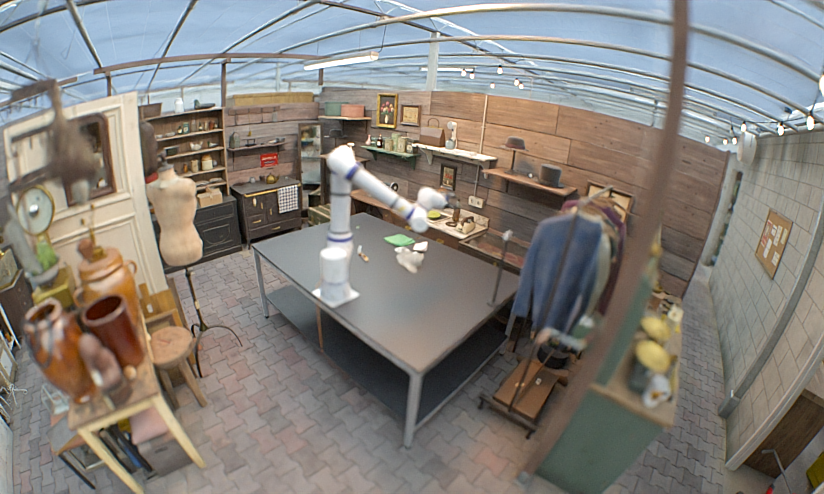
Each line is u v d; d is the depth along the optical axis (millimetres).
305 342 2678
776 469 1000
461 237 2933
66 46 1443
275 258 2398
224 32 2989
